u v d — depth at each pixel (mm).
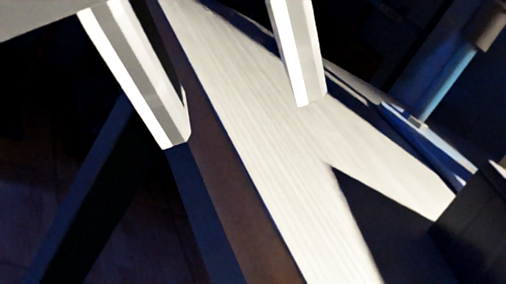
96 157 435
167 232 1721
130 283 1425
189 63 274
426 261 231
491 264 218
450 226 252
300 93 150
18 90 1771
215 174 222
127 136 414
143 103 140
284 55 139
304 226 191
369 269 192
